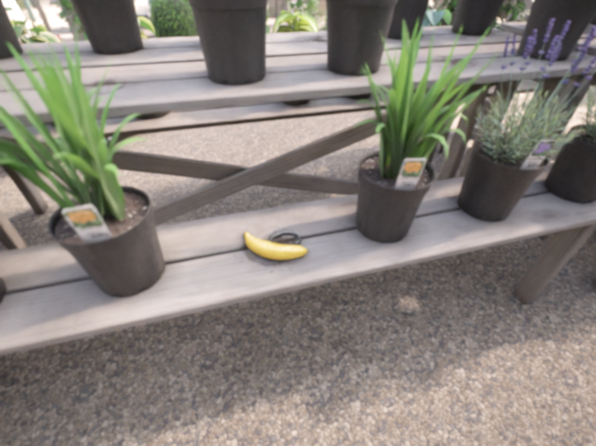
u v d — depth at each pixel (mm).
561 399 929
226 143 2065
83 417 874
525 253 1369
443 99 528
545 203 895
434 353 1028
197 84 704
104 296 639
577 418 893
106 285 606
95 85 698
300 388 940
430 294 1200
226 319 1107
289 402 911
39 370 967
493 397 930
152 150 1981
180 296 642
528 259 1343
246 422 872
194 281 671
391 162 664
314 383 952
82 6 789
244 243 757
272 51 924
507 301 1183
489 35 1138
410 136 623
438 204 883
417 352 1029
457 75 540
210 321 1100
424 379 966
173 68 788
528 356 1025
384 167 676
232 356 1009
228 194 1120
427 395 932
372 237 763
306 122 2325
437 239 778
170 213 1105
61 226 566
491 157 771
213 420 874
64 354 1005
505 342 1060
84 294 642
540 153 685
